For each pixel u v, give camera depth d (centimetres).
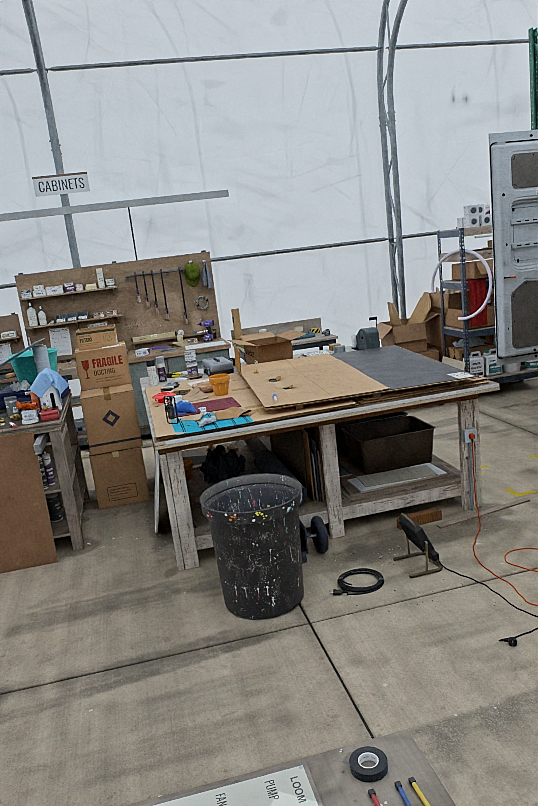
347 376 424.1
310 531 426.1
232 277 767.8
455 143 792.5
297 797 124.5
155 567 401.8
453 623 308.4
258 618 330.6
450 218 812.0
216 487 353.7
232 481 360.0
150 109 708.1
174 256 710.5
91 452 496.5
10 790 238.2
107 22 655.0
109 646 323.5
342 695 268.7
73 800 230.5
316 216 774.1
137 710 274.3
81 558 426.5
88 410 489.3
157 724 264.5
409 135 777.7
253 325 785.9
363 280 804.1
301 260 781.6
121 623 343.2
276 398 378.4
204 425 365.4
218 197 711.6
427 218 805.1
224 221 751.9
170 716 268.4
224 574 332.9
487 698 256.5
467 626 304.7
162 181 727.3
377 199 785.9
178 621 338.8
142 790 231.7
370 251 798.0
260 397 394.1
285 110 740.1
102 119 699.8
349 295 804.5
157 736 257.8
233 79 717.6
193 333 727.5
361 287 805.4
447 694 261.7
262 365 500.5
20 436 412.6
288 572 329.0
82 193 711.4
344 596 343.7
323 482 416.7
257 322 786.5
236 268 766.7
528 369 705.1
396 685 270.7
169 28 673.5
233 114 728.6
